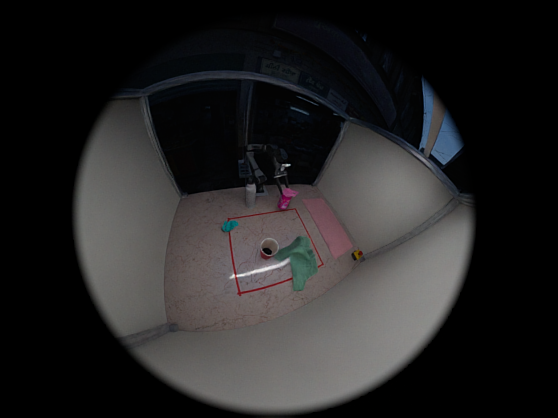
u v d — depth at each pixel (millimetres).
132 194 186
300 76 705
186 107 1782
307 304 393
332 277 513
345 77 582
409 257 174
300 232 692
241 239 581
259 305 373
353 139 551
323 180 1016
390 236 417
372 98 783
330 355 65
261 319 327
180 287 315
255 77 221
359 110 1199
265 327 268
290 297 420
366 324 96
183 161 1536
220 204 711
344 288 372
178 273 355
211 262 455
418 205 222
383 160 390
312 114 3558
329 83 775
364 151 505
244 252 536
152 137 229
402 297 80
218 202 719
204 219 605
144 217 264
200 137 3124
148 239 273
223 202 728
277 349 129
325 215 848
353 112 1267
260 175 756
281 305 388
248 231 624
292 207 832
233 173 2275
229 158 2806
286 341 159
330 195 961
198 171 1907
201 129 2857
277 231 664
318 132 3525
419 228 209
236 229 615
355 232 720
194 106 1921
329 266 560
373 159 459
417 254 139
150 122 162
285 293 431
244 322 302
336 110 424
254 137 2765
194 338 146
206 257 463
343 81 677
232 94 1584
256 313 344
